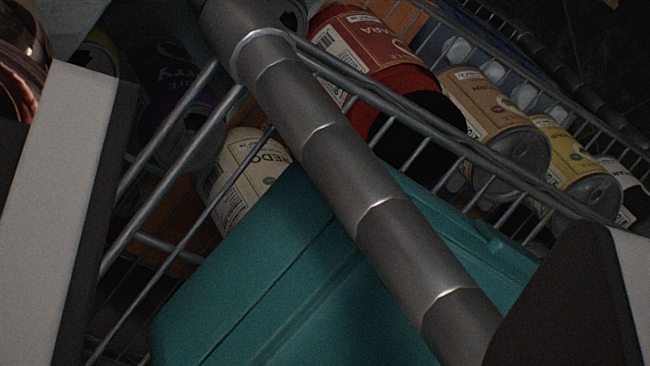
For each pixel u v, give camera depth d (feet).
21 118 1.508
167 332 1.804
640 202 3.846
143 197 4.231
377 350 1.680
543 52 5.360
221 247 1.821
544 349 0.323
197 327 1.755
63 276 0.239
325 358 1.648
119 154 0.273
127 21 3.132
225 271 1.779
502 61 3.704
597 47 6.443
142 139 2.885
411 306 1.270
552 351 0.318
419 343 1.706
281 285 1.669
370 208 1.373
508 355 0.344
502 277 1.735
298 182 1.765
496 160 2.063
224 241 1.824
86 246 0.247
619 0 6.339
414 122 1.875
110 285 4.384
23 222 0.246
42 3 1.794
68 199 0.256
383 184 1.400
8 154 0.280
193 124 2.930
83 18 1.832
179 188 4.140
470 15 4.955
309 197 1.726
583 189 3.596
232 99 1.726
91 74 0.293
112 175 0.267
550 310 0.327
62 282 0.237
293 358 1.632
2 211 0.265
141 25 3.153
